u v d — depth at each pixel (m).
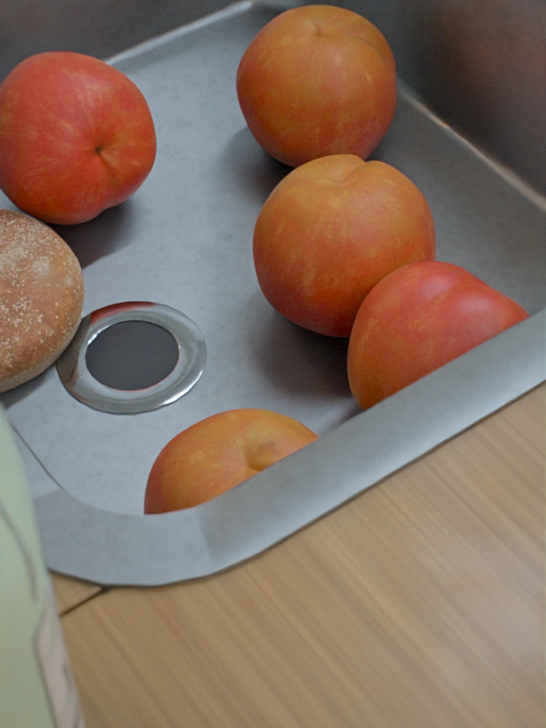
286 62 0.704
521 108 0.721
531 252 0.714
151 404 0.651
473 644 0.364
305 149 0.719
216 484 0.532
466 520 0.388
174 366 0.667
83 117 0.676
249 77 0.720
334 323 0.644
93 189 0.689
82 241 0.723
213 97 0.797
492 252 0.714
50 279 0.662
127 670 0.360
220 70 0.813
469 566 0.379
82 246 0.721
